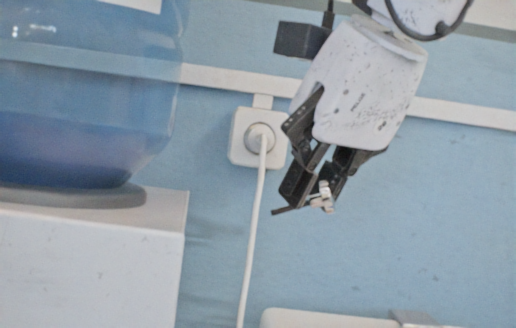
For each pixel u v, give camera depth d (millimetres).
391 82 701
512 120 1071
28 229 624
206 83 1041
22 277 626
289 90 1049
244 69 1059
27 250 625
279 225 1076
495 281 1102
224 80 1043
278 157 1025
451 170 1087
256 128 990
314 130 697
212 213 1069
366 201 1082
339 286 1087
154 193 895
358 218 1083
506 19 1078
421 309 1097
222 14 1053
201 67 1040
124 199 738
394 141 1079
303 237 1080
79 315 631
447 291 1098
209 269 1074
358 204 1081
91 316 631
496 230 1097
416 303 1096
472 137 1086
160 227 661
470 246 1096
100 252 628
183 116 1058
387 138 747
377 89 697
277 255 1079
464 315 1102
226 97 1060
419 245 1091
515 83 1085
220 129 1063
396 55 685
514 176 1093
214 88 1058
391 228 1087
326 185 744
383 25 734
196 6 1050
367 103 701
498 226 1097
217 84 1042
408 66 701
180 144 1060
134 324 634
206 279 1075
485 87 1082
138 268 631
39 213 643
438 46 1074
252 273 1078
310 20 1060
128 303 633
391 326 952
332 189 763
